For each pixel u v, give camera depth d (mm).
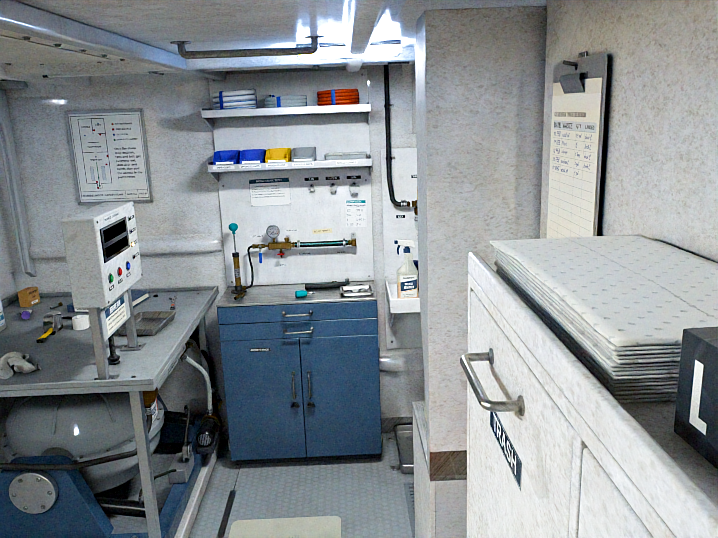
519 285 686
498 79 1228
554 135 1121
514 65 1222
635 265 648
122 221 2308
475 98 1236
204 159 3198
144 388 2204
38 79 2555
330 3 1253
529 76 1228
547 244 759
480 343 761
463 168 1268
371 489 3057
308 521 2835
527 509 582
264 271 3326
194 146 3181
